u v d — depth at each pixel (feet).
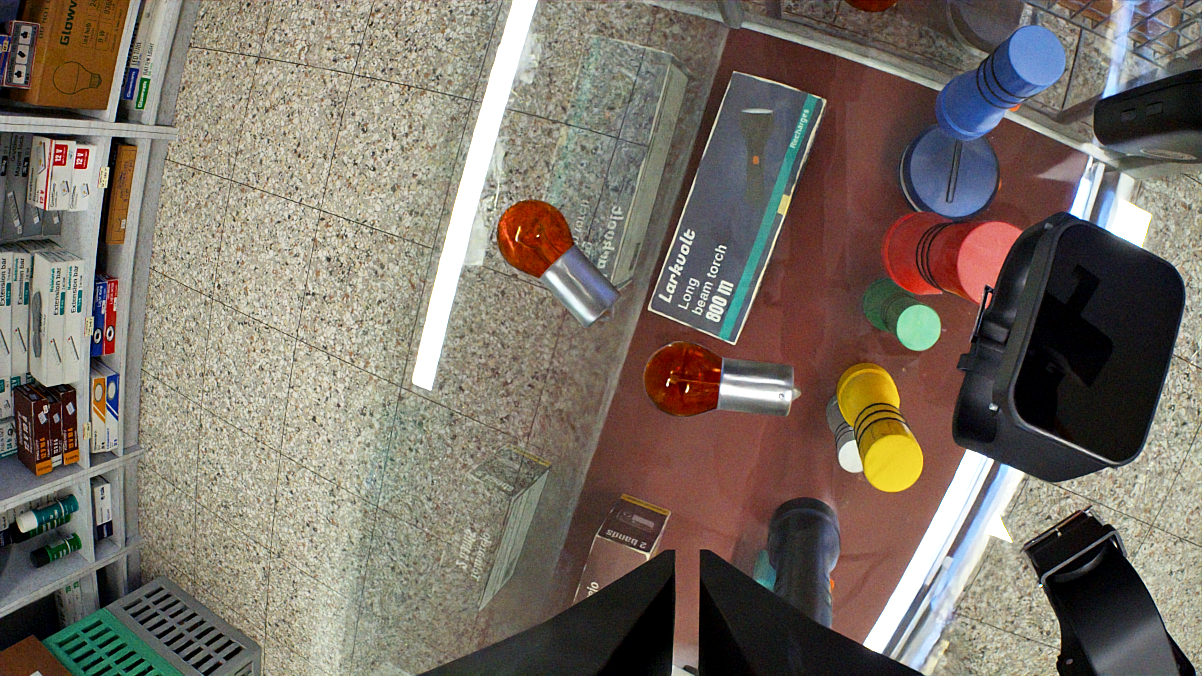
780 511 1.482
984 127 1.110
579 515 2.578
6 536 4.751
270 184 4.589
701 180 1.914
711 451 2.364
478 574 4.624
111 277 4.906
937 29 3.023
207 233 4.886
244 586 5.538
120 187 4.588
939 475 2.116
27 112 3.686
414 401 4.512
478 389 4.334
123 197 4.655
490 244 4.118
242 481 5.252
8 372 4.347
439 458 4.534
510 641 0.213
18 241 4.330
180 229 4.987
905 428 0.987
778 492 2.313
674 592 0.337
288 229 4.603
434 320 4.343
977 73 0.958
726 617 0.231
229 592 5.639
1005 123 1.834
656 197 3.743
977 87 0.975
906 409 2.117
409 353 4.452
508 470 4.378
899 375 2.106
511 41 3.824
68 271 4.354
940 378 2.061
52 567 5.025
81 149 4.099
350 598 5.094
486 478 4.444
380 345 4.517
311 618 5.310
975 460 2.067
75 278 4.441
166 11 4.281
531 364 4.182
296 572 5.248
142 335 5.368
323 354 4.696
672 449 2.408
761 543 2.367
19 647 4.246
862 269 2.084
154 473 5.690
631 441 2.452
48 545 4.983
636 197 3.779
